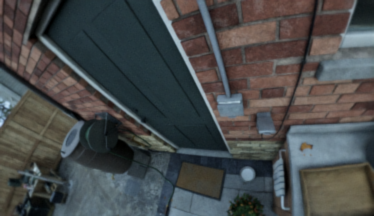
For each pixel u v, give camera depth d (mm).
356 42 305
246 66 468
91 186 2348
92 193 2231
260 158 1475
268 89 538
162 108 1076
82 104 1194
